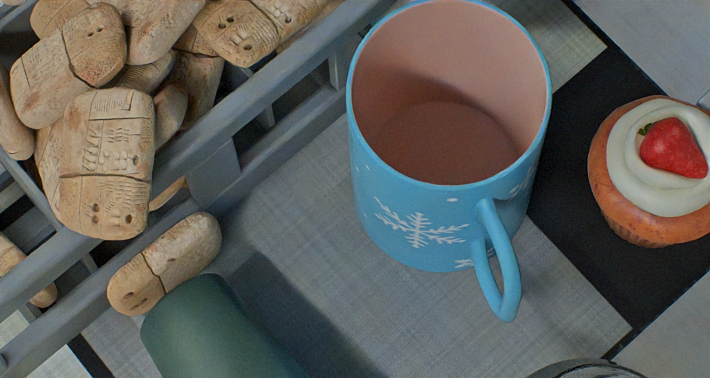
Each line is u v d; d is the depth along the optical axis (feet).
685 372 2.447
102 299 2.454
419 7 2.257
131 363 2.477
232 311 2.335
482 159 2.560
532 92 2.317
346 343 2.476
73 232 2.220
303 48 2.314
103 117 2.172
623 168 2.350
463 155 2.564
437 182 2.548
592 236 2.526
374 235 2.490
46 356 2.466
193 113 2.395
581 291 2.493
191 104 2.395
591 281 2.499
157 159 2.257
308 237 2.543
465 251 2.412
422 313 2.489
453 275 2.511
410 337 2.475
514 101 2.437
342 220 2.552
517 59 2.311
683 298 2.491
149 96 2.176
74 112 2.189
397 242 2.424
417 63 2.439
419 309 2.492
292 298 2.506
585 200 2.550
